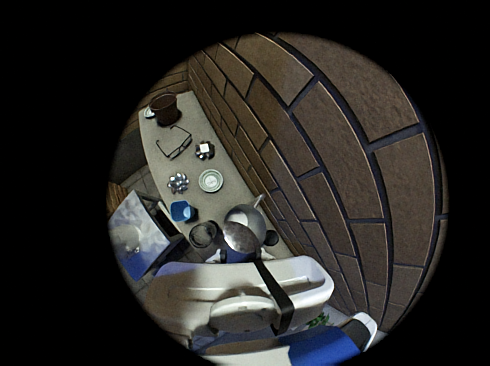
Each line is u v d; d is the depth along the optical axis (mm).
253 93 167
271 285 84
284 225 418
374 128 84
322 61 68
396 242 121
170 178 313
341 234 215
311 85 101
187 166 358
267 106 169
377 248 156
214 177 403
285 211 351
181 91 380
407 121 53
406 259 111
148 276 537
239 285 87
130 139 332
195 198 366
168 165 317
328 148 142
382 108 65
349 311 462
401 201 96
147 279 522
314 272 110
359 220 167
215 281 85
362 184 132
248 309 61
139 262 290
